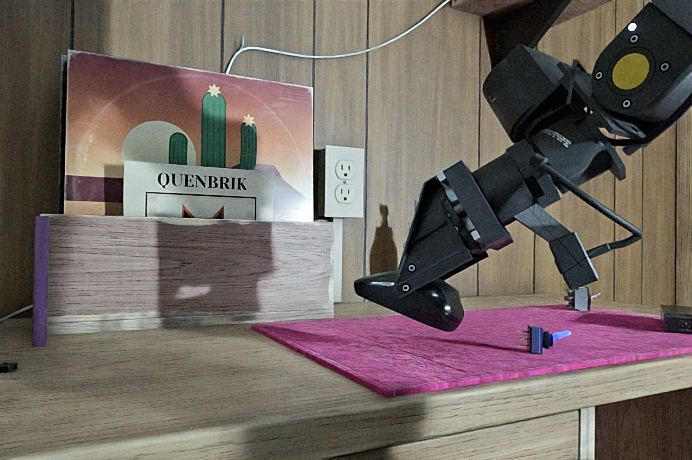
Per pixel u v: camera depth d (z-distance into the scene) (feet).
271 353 1.620
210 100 2.284
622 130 1.310
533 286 3.622
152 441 0.928
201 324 2.098
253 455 1.009
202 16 2.602
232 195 2.207
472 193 1.396
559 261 1.395
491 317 2.352
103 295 1.937
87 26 2.368
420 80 3.196
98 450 0.889
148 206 2.055
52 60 2.304
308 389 1.241
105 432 0.952
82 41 2.359
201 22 2.599
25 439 0.914
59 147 2.086
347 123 2.966
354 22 2.991
